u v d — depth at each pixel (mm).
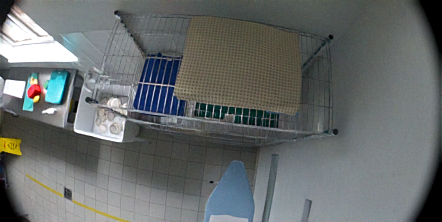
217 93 681
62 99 1621
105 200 2284
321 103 980
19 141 2340
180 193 2341
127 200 2299
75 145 2424
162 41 1113
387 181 410
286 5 697
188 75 697
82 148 2420
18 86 1657
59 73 1647
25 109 1606
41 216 2127
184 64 709
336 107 819
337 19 689
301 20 766
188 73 699
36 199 2190
